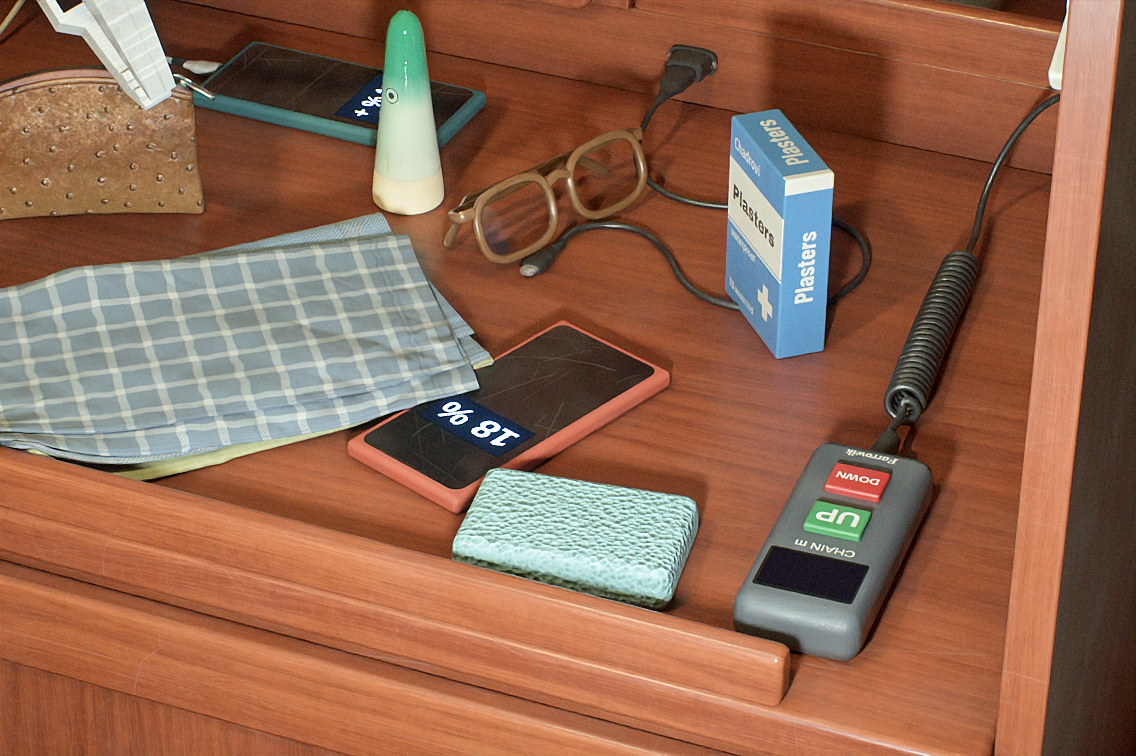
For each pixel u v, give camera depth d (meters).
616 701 1.380
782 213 1.539
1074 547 1.294
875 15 1.741
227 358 1.547
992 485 1.493
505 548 1.411
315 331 1.569
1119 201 1.222
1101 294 1.228
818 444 1.520
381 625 1.410
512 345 1.591
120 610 1.468
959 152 1.763
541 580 1.411
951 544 1.453
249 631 1.454
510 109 1.801
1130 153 1.223
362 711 1.438
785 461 1.508
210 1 1.907
